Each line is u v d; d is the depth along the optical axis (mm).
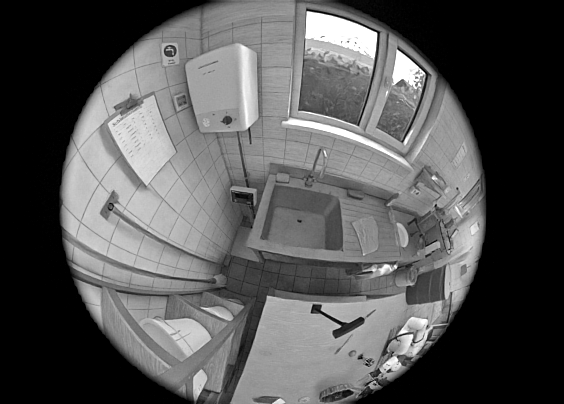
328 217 980
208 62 185
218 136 730
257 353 328
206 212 819
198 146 582
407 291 817
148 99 149
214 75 242
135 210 266
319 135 610
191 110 415
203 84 270
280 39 177
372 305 452
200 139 578
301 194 908
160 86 170
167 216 457
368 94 356
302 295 970
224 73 240
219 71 230
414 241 658
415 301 537
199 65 188
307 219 1033
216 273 1050
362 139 542
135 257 248
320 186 877
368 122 482
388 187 732
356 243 628
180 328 198
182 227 578
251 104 423
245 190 940
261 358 304
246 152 824
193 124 476
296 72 377
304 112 584
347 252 601
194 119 466
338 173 801
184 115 388
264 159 852
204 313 368
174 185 479
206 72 224
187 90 315
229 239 1328
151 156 280
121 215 180
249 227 1639
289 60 281
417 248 607
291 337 405
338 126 595
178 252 542
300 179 911
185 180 553
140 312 160
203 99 331
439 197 453
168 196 450
